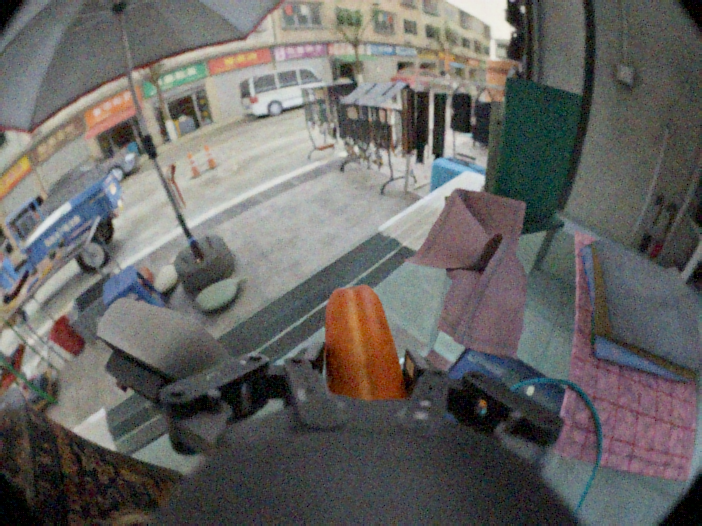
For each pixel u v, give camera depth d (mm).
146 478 59
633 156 623
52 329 961
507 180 220
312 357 120
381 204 2245
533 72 741
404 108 1734
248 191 2852
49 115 994
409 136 1899
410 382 123
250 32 2132
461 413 93
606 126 683
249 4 1503
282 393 101
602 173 818
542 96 161
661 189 540
